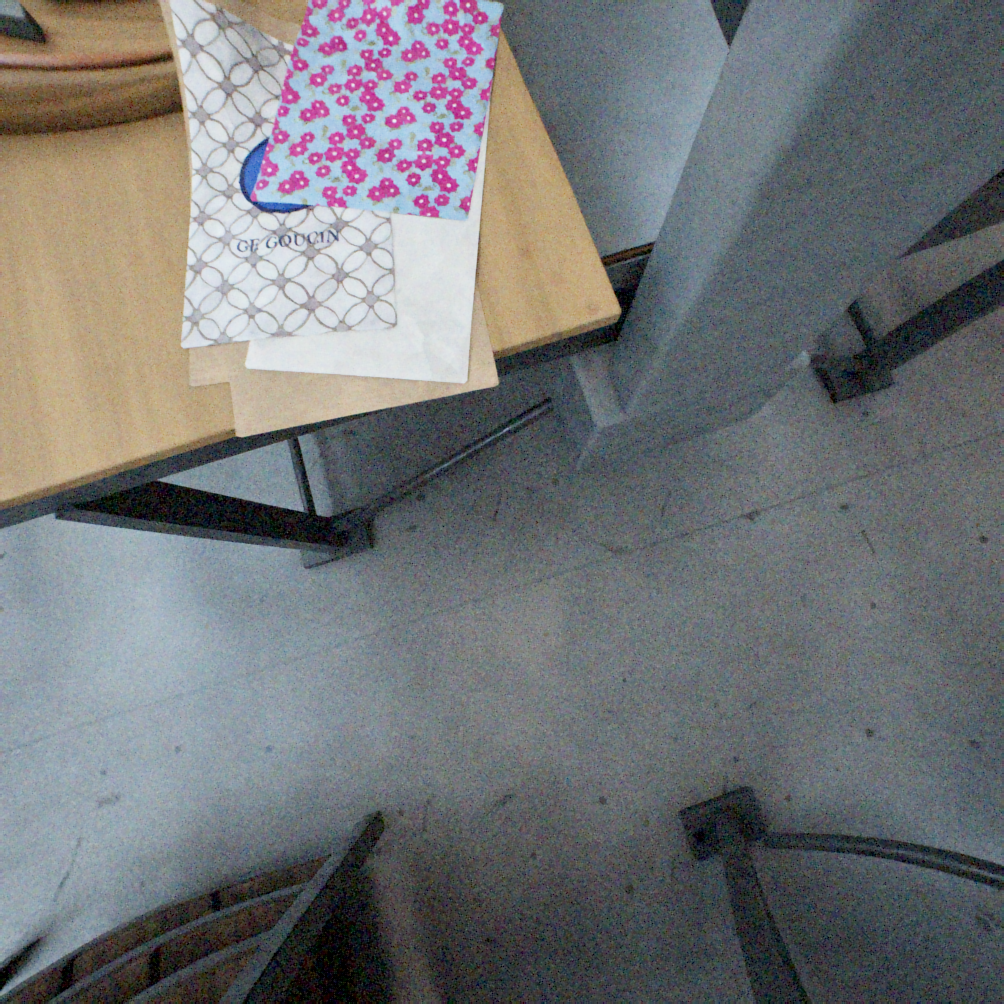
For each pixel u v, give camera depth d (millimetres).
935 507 1366
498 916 1191
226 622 1348
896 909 1181
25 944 1214
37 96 532
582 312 498
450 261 509
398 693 1301
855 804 1221
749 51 344
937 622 1304
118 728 1297
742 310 558
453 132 542
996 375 1440
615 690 1290
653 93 665
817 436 1415
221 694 1310
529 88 671
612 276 643
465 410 1455
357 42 571
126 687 1318
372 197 523
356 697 1301
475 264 508
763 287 523
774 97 334
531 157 537
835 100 322
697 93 664
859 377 1416
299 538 1195
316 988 834
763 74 338
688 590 1337
